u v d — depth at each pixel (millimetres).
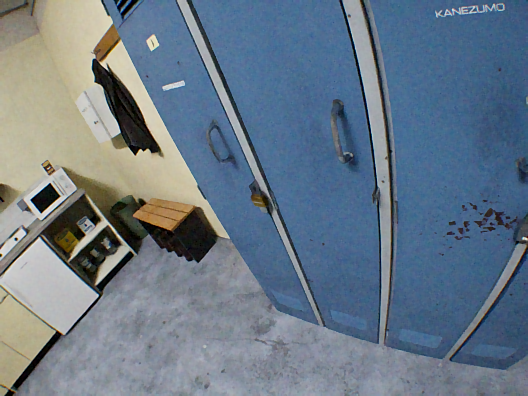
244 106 483
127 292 1946
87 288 1870
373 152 410
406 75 288
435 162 343
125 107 1487
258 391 1017
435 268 480
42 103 1840
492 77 216
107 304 1893
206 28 397
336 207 534
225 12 357
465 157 306
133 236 2567
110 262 2221
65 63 1701
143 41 492
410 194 408
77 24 1248
